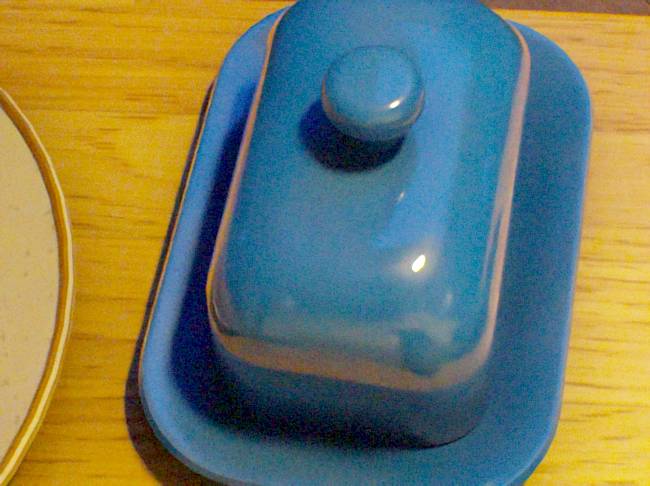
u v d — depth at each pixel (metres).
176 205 0.402
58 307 0.366
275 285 0.322
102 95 0.423
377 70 0.322
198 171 0.389
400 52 0.325
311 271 0.321
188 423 0.355
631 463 0.358
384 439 0.355
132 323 0.385
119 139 0.415
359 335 0.321
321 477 0.345
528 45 0.405
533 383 0.356
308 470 0.348
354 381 0.332
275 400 0.348
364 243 0.323
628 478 0.356
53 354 0.359
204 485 0.361
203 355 0.370
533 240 0.380
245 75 0.407
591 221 0.393
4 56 0.432
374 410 0.343
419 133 0.336
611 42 0.423
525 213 0.386
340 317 0.319
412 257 0.321
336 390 0.338
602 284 0.383
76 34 0.435
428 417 0.342
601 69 0.418
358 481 0.345
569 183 0.381
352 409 0.345
